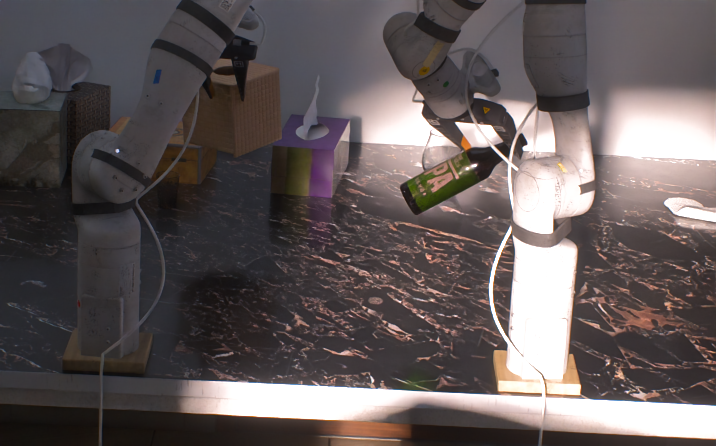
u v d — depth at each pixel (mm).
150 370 2982
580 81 2879
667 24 4100
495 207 3814
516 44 4117
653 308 3334
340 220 3695
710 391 3009
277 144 3807
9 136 3762
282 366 3021
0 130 3757
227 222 3653
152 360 3019
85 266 2943
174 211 3699
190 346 3079
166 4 4101
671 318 3294
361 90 4153
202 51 2894
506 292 3374
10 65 4147
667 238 3687
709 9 4089
